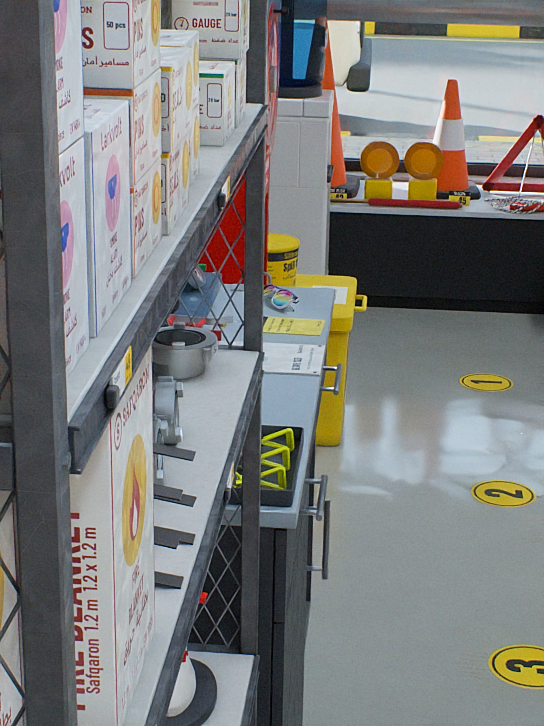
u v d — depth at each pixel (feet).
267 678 7.242
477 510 13.848
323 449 15.231
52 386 2.412
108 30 3.227
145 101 3.440
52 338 2.386
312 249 18.495
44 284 2.352
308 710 10.510
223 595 7.106
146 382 3.678
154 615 3.995
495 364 17.954
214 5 5.268
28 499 2.488
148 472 3.777
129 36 3.228
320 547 13.034
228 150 5.000
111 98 3.284
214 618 7.154
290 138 18.037
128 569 3.545
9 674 2.659
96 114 3.036
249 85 5.990
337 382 9.667
